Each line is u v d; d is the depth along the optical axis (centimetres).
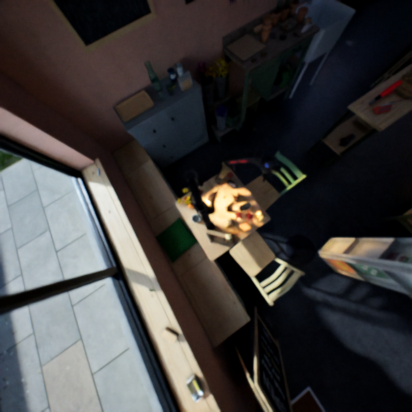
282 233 188.6
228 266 183.4
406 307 156.8
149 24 120.3
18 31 91.1
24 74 105.3
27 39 95.0
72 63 113.8
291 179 134.5
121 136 184.3
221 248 119.8
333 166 207.3
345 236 181.1
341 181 200.4
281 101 246.8
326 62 261.8
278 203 199.7
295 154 217.6
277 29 166.8
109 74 131.1
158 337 95.3
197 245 150.2
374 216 184.5
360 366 147.1
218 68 163.7
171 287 125.5
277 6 155.3
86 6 96.7
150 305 100.8
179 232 147.7
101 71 126.6
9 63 98.3
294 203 197.8
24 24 90.4
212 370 106.8
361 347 151.0
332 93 242.1
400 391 139.8
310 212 192.7
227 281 153.8
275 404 91.7
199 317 132.6
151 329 96.9
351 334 154.6
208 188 135.4
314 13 185.9
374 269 83.5
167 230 150.4
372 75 245.0
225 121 206.1
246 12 152.4
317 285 169.5
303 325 160.3
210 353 117.7
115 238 116.2
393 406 137.4
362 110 137.0
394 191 190.6
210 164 225.6
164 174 227.9
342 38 274.7
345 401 141.2
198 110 173.1
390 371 144.2
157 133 165.7
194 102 161.2
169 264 147.5
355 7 289.6
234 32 159.5
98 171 133.9
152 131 159.8
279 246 184.6
